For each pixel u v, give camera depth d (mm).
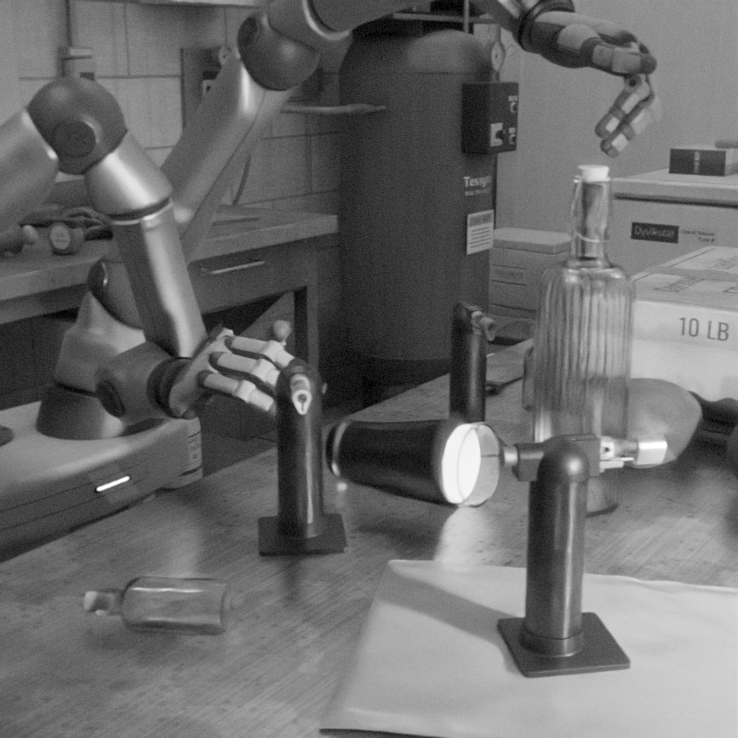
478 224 3668
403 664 740
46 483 1276
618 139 1015
